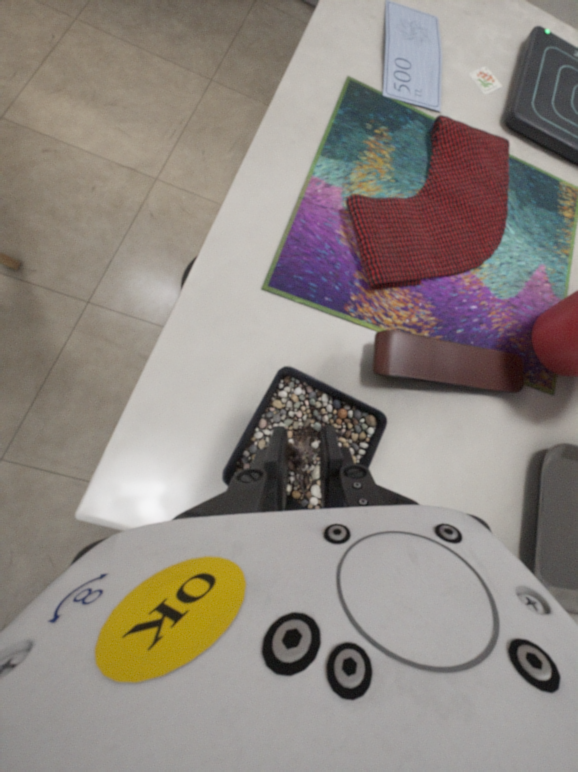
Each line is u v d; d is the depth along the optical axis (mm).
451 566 55
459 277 299
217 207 1205
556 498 275
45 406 967
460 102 345
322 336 261
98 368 1017
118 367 1030
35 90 1141
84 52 1207
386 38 328
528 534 267
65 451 957
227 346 243
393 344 246
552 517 271
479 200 312
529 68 353
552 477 278
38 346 993
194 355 237
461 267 297
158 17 1304
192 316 242
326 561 55
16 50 1153
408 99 326
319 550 58
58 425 965
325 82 311
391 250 275
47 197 1081
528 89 346
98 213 1107
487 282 305
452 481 262
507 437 280
